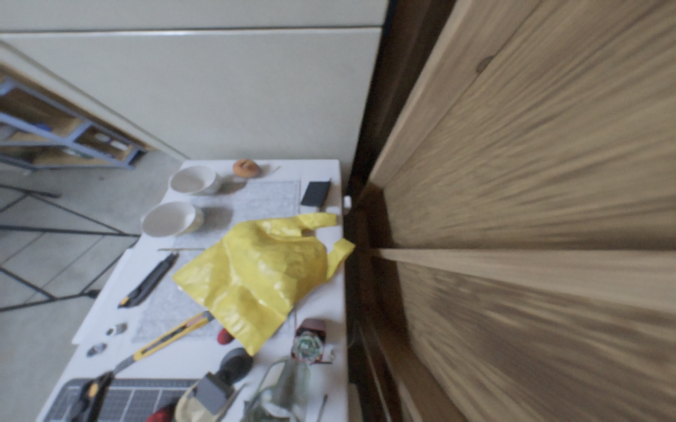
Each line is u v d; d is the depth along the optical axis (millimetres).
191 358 317
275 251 348
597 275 104
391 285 731
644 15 135
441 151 389
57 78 342
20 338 966
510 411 240
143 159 1643
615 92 149
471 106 304
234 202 479
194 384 291
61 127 1214
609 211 153
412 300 536
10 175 1563
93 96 379
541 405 204
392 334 640
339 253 361
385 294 816
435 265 269
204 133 501
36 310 1033
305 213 463
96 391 287
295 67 318
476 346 296
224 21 253
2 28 262
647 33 134
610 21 152
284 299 273
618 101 148
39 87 1112
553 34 191
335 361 313
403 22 462
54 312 1026
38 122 1205
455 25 223
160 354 321
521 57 223
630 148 142
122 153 1531
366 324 950
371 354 886
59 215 1352
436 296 411
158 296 365
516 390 232
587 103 166
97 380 294
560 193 186
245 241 366
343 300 363
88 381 302
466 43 241
